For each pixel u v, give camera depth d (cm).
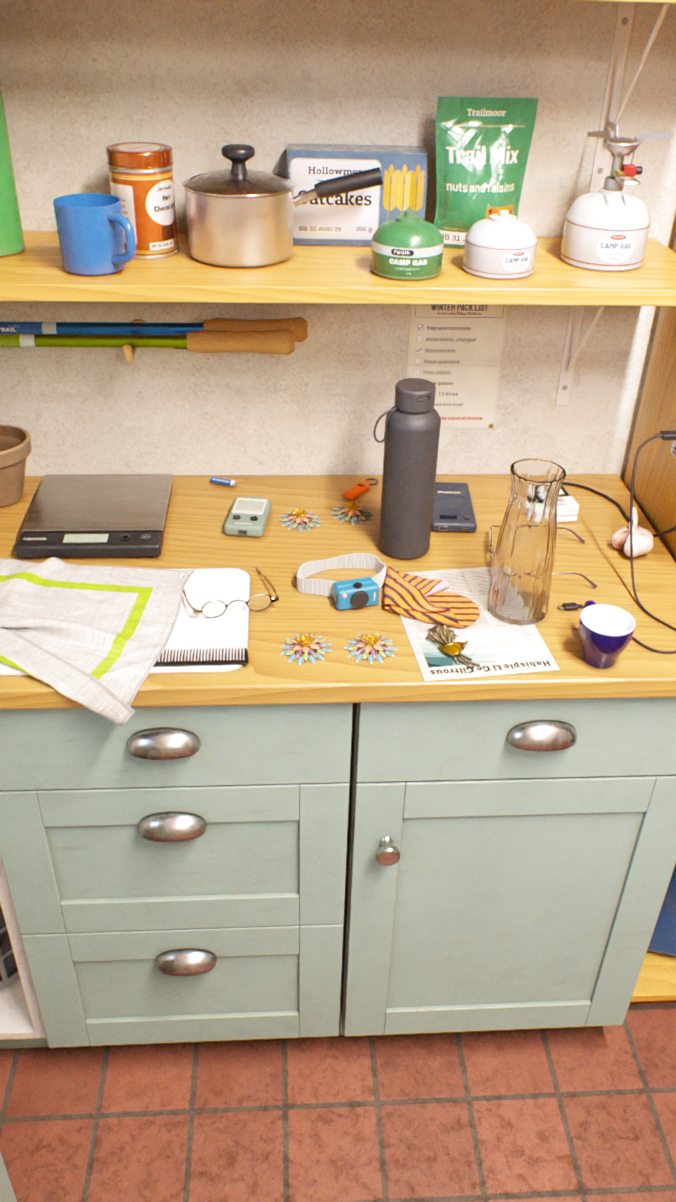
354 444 156.4
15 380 147.0
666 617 126.8
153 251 123.9
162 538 136.7
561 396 153.5
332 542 140.5
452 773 125.5
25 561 133.8
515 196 130.0
